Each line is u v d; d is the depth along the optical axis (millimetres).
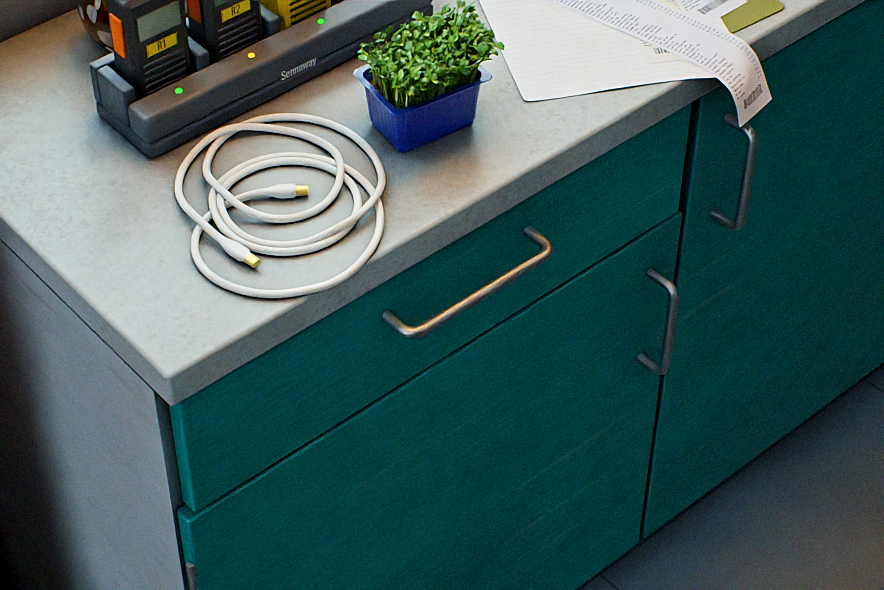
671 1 1688
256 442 1482
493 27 1662
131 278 1424
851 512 2280
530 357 1707
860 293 2151
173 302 1405
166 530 1524
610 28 1660
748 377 2066
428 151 1536
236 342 1381
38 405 1646
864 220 2045
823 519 2272
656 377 1908
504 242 1568
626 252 1720
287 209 1483
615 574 2210
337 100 1585
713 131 1706
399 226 1469
